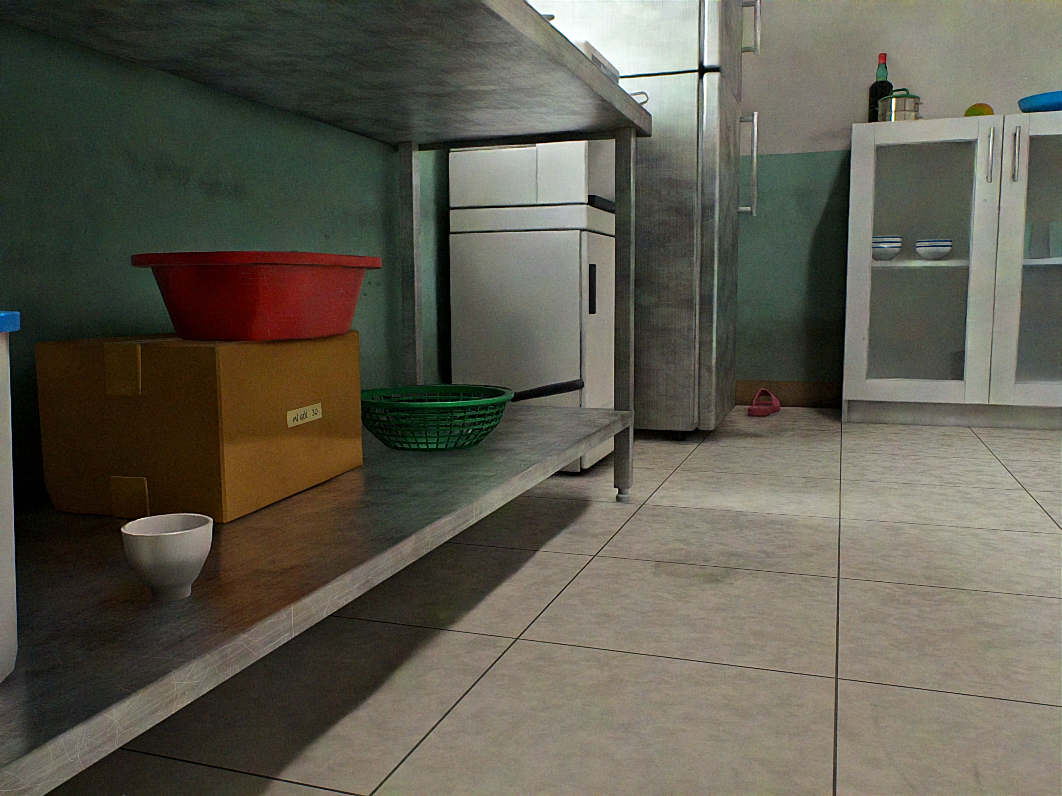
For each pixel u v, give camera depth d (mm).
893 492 2056
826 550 1600
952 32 3247
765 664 1114
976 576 1452
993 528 1741
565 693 1037
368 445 1525
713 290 2664
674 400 2738
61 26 1148
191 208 1457
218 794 833
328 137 1834
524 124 1839
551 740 929
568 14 2708
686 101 2627
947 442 2721
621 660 1129
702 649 1162
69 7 1072
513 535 1713
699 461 2442
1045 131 2822
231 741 930
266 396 1075
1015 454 2519
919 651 1152
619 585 1417
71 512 1062
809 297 3505
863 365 3073
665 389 2743
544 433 1643
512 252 2231
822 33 3386
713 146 2617
